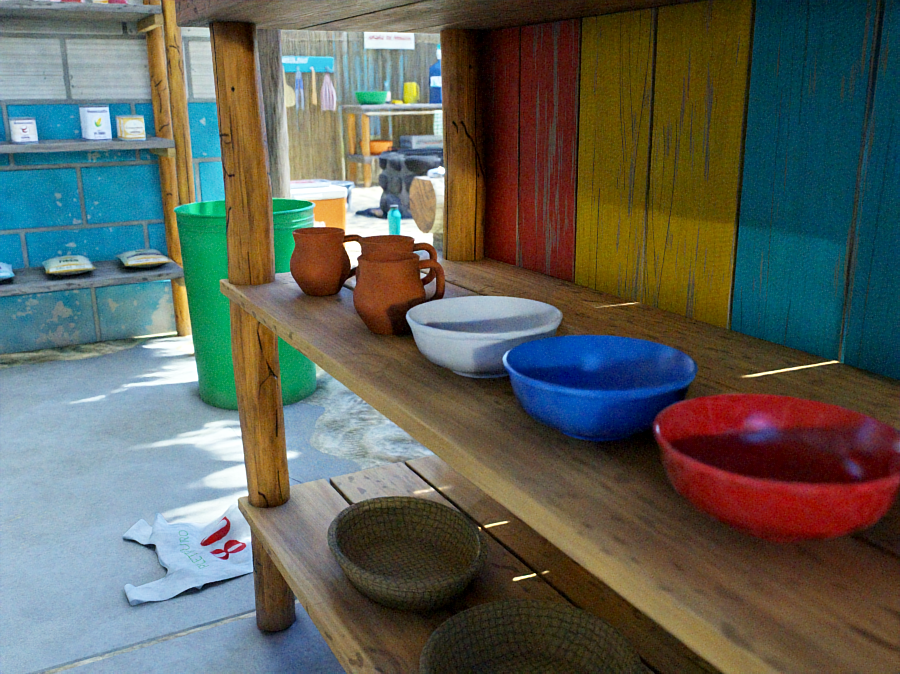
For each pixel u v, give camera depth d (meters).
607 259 1.170
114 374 2.747
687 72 0.994
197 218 2.274
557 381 0.748
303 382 2.481
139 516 1.805
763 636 0.427
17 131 2.563
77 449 2.157
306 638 1.389
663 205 1.059
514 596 1.106
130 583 1.554
